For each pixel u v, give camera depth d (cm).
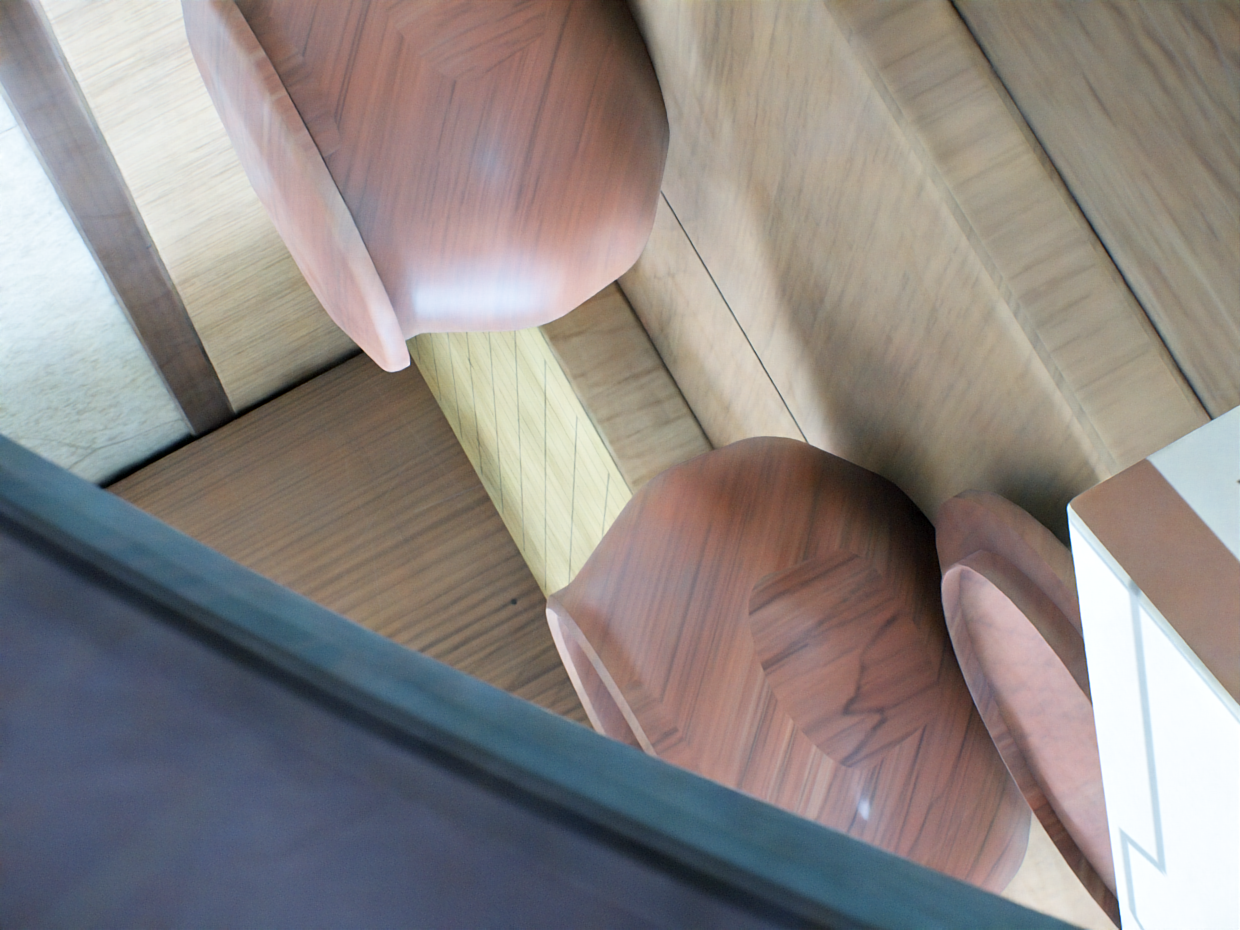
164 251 107.2
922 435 56.5
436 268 61.7
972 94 47.7
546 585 122.0
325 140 59.9
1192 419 46.4
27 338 108.8
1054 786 54.0
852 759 55.7
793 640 56.0
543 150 60.1
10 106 87.4
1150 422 46.3
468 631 130.5
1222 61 48.5
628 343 81.5
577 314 81.7
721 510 58.2
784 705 55.8
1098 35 48.6
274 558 131.1
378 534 131.5
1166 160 48.0
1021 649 51.0
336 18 59.8
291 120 59.2
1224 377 47.1
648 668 57.2
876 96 47.8
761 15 51.9
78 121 91.0
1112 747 26.8
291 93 59.9
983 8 48.6
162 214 103.4
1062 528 50.1
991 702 55.2
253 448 132.4
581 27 60.1
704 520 58.1
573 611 59.4
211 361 123.6
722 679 56.3
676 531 58.4
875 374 57.6
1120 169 48.0
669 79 62.0
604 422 80.9
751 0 52.0
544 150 60.1
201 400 127.7
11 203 95.4
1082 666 46.9
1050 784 54.3
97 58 87.6
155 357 118.2
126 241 103.6
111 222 101.0
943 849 57.0
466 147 59.5
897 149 47.9
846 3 48.1
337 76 59.7
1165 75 48.4
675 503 59.2
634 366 81.3
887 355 55.9
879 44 47.9
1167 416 46.4
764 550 57.1
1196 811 25.1
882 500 59.0
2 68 84.3
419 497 132.0
